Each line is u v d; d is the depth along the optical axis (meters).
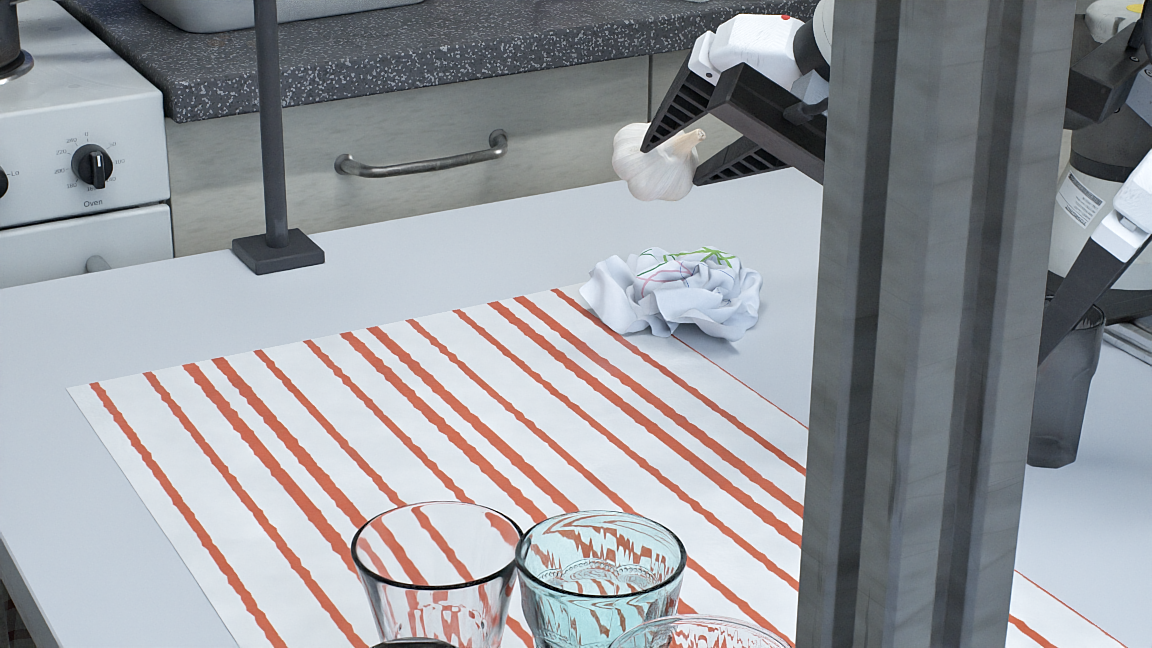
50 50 1.837
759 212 1.763
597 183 2.005
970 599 0.370
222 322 1.531
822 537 0.376
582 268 1.638
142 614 1.147
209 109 1.734
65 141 1.695
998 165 0.339
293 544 1.220
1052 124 0.336
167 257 1.773
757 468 1.317
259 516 1.252
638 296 1.542
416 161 1.854
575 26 1.887
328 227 1.876
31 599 1.170
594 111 1.973
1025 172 0.337
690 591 1.175
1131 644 1.126
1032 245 0.344
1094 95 1.170
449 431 1.363
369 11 1.932
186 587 1.174
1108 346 1.505
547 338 1.507
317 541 1.224
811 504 0.377
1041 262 0.346
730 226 1.730
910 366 0.341
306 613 1.148
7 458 1.322
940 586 0.374
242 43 1.825
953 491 0.366
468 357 1.474
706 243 1.693
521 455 1.331
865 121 0.341
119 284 1.599
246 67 1.754
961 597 0.371
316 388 1.423
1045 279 0.348
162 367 1.455
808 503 0.378
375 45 1.822
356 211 1.885
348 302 1.569
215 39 1.837
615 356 1.478
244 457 1.325
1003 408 0.355
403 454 1.331
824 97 1.235
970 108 0.326
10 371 1.446
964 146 0.328
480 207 1.768
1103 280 1.206
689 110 1.336
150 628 1.133
